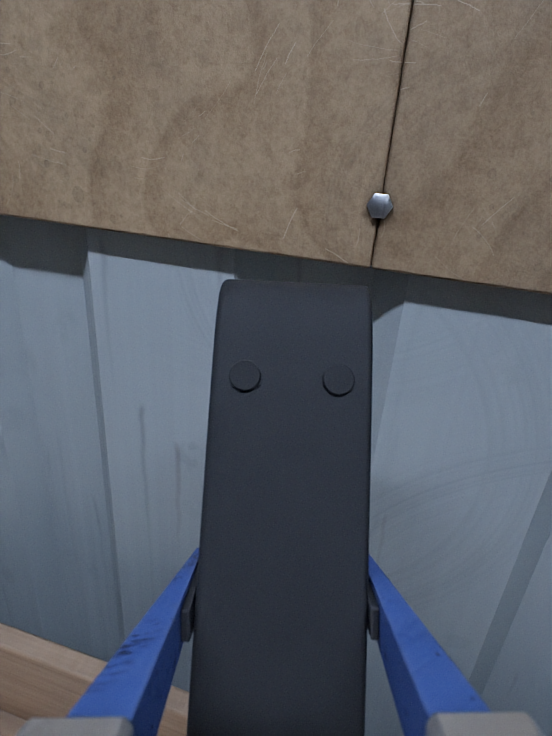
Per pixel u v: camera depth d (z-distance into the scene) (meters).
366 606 0.113
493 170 0.200
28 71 0.239
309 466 0.117
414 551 0.306
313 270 0.269
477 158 0.200
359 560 0.114
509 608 0.314
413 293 0.242
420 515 0.294
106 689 0.080
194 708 0.110
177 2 0.208
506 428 0.256
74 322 0.330
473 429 0.262
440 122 0.198
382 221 0.220
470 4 0.181
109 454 0.348
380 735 0.388
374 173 0.213
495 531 0.283
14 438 0.377
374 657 0.354
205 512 0.116
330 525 0.115
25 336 0.347
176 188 0.241
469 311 0.238
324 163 0.217
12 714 0.374
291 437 0.118
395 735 0.383
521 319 0.232
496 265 0.214
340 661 0.111
